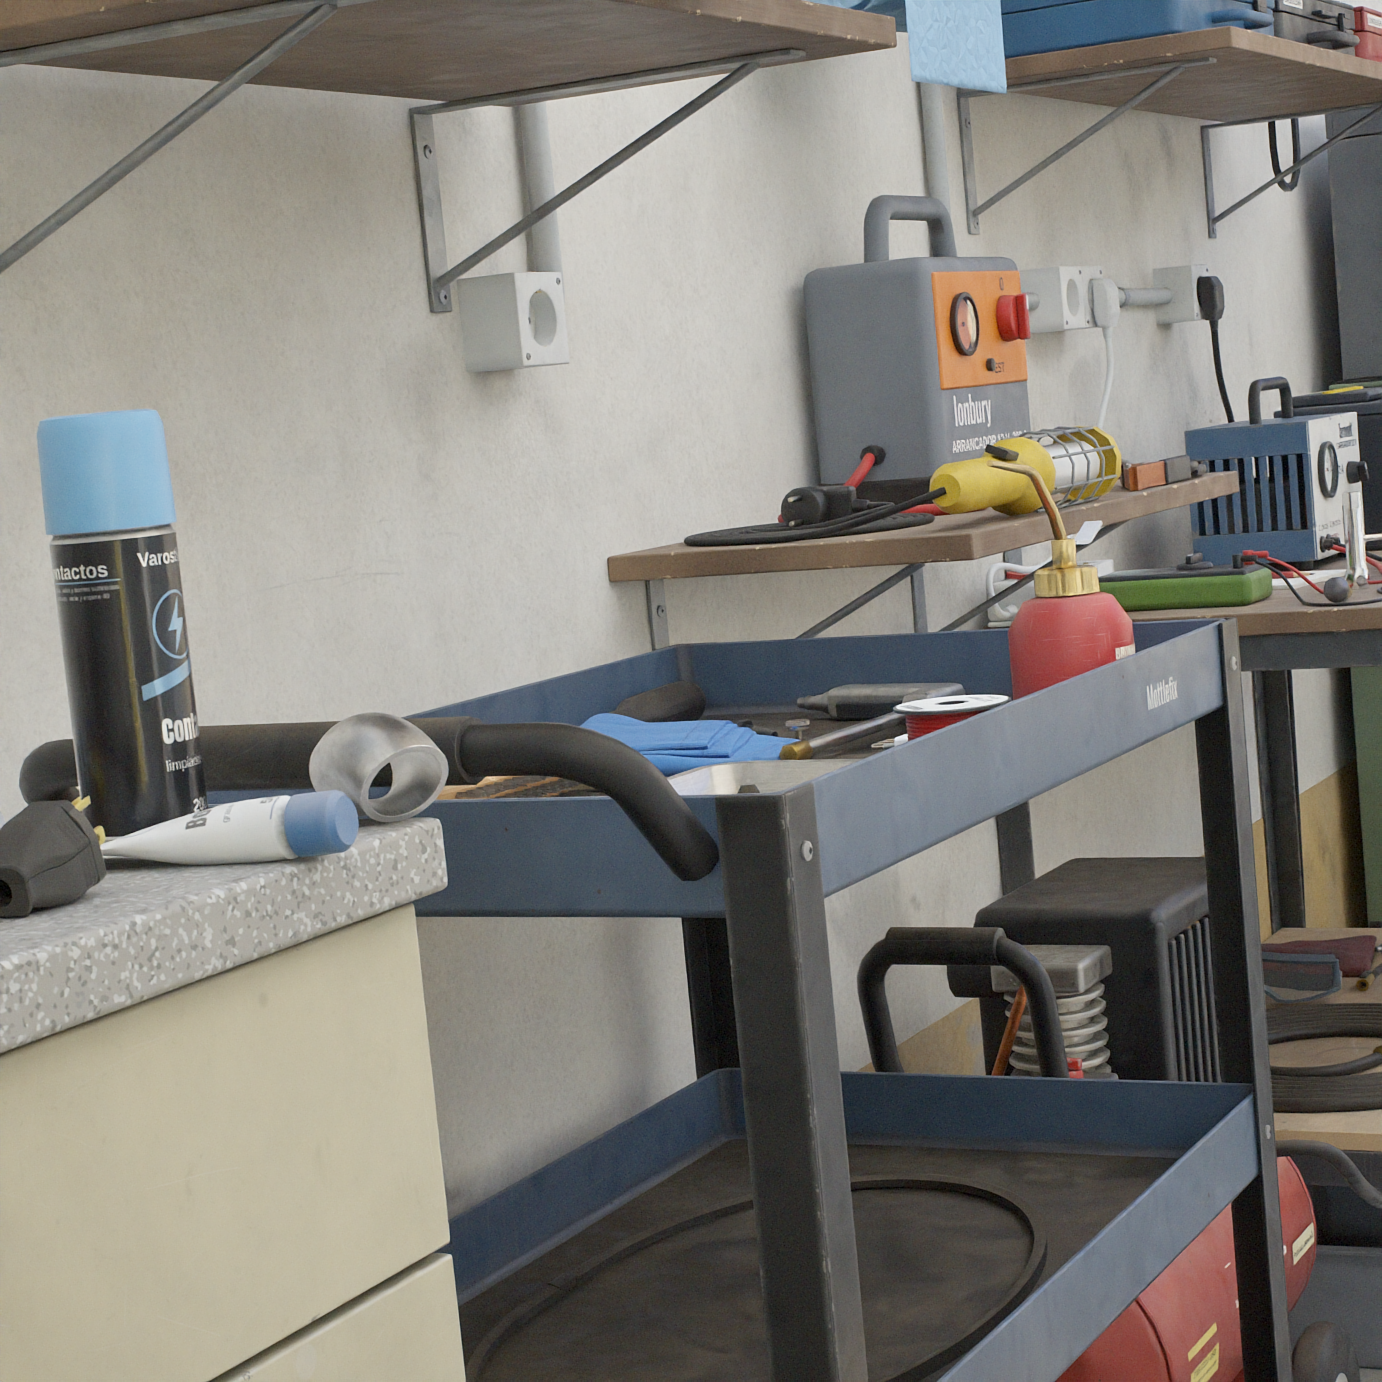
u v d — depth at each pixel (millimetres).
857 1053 2529
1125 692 1735
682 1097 2109
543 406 2076
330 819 1027
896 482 2415
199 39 1503
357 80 1747
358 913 1066
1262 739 3655
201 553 1711
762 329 2404
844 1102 2122
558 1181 1946
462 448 1976
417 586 1920
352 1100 1085
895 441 2412
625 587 2177
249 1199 1026
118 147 1653
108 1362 954
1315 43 3028
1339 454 3170
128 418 1103
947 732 1483
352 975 1087
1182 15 2652
